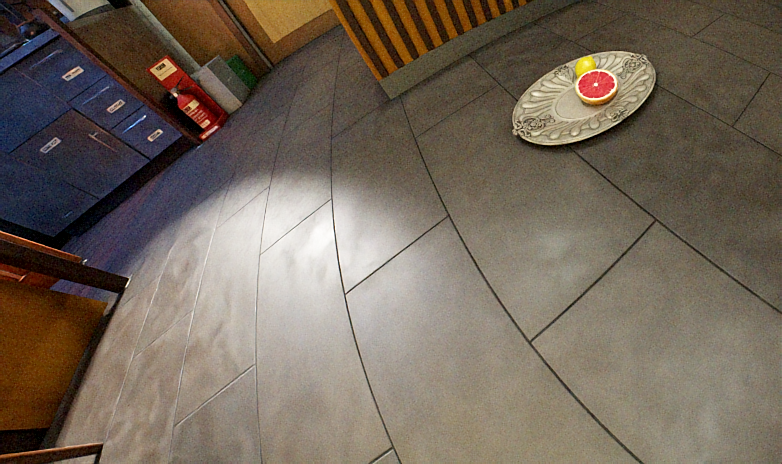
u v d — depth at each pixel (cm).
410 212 48.1
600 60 78.3
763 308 32.7
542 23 105.1
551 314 35.2
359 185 52.9
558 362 30.0
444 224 46.5
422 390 25.0
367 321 31.3
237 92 92.0
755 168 51.5
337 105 79.1
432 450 19.0
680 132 60.1
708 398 24.9
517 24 103.1
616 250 42.5
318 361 24.2
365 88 85.1
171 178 51.0
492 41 98.3
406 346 29.6
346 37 135.2
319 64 111.7
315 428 16.5
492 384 27.2
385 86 74.2
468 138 62.8
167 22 57.0
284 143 65.6
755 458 17.8
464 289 37.6
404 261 40.4
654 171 53.4
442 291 37.1
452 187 52.7
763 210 44.7
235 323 23.5
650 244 42.8
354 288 35.2
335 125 70.5
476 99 73.5
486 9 89.2
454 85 79.6
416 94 78.2
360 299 33.9
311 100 84.6
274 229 41.5
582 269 40.4
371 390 23.3
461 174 55.1
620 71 76.2
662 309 35.0
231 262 32.6
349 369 24.8
